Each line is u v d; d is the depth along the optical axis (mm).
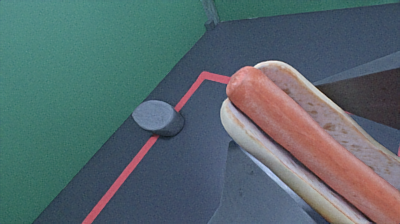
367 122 236
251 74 52
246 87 51
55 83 375
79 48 387
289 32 444
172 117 361
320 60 340
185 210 274
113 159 446
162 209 294
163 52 573
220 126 351
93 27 394
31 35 322
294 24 456
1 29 292
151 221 289
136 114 433
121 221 316
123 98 515
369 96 54
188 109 434
